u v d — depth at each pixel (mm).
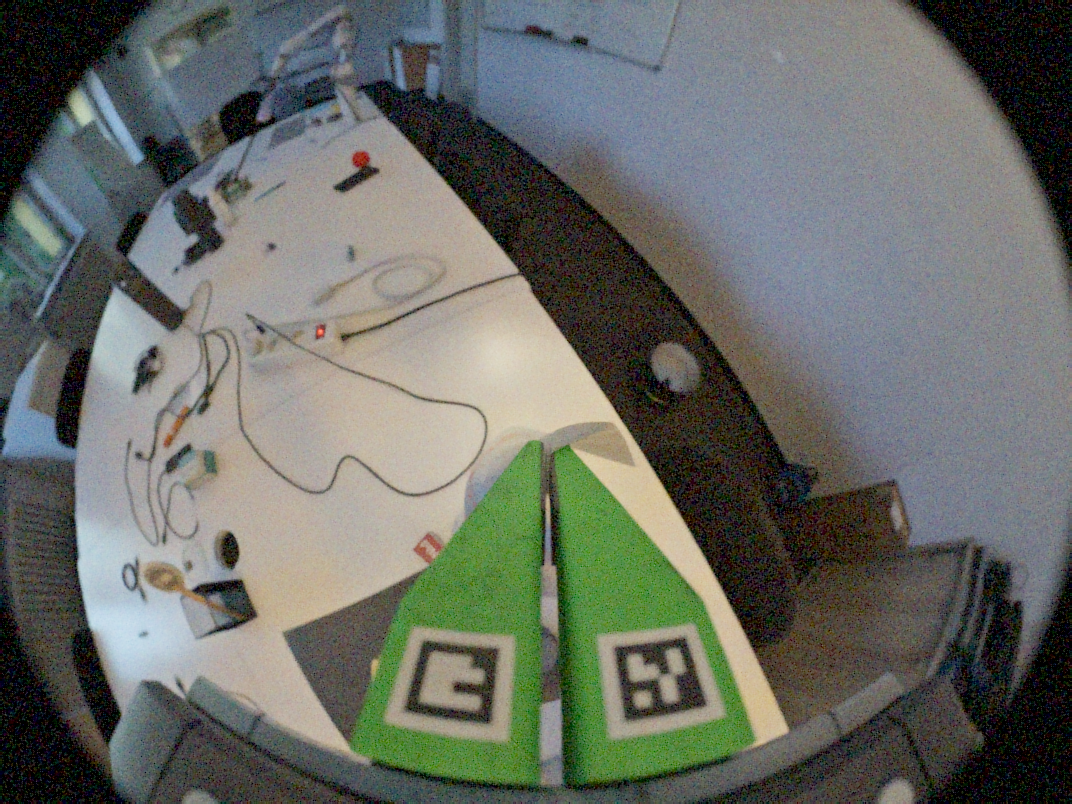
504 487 69
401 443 456
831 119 416
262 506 393
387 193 690
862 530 785
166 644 257
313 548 384
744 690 342
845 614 693
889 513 656
